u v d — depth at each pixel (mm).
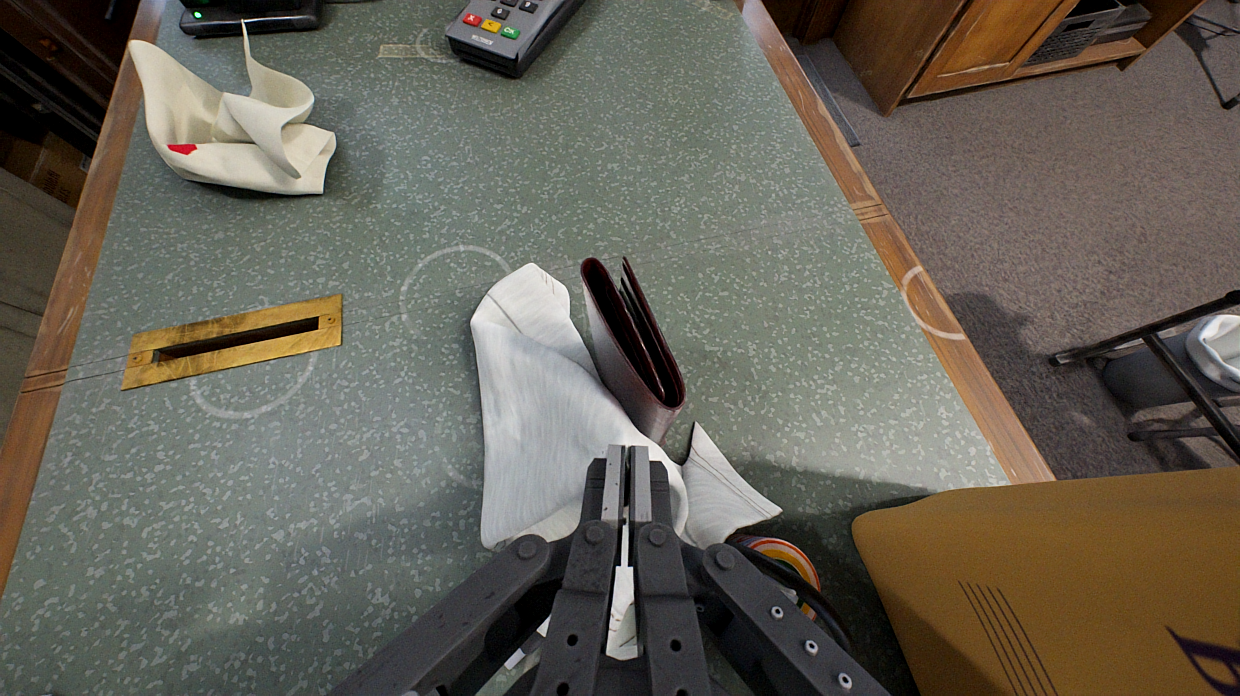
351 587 239
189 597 237
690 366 290
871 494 258
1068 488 174
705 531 197
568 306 306
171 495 257
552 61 413
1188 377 1025
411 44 421
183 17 413
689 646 90
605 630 105
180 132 320
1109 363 1260
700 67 410
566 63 411
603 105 389
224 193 348
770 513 232
